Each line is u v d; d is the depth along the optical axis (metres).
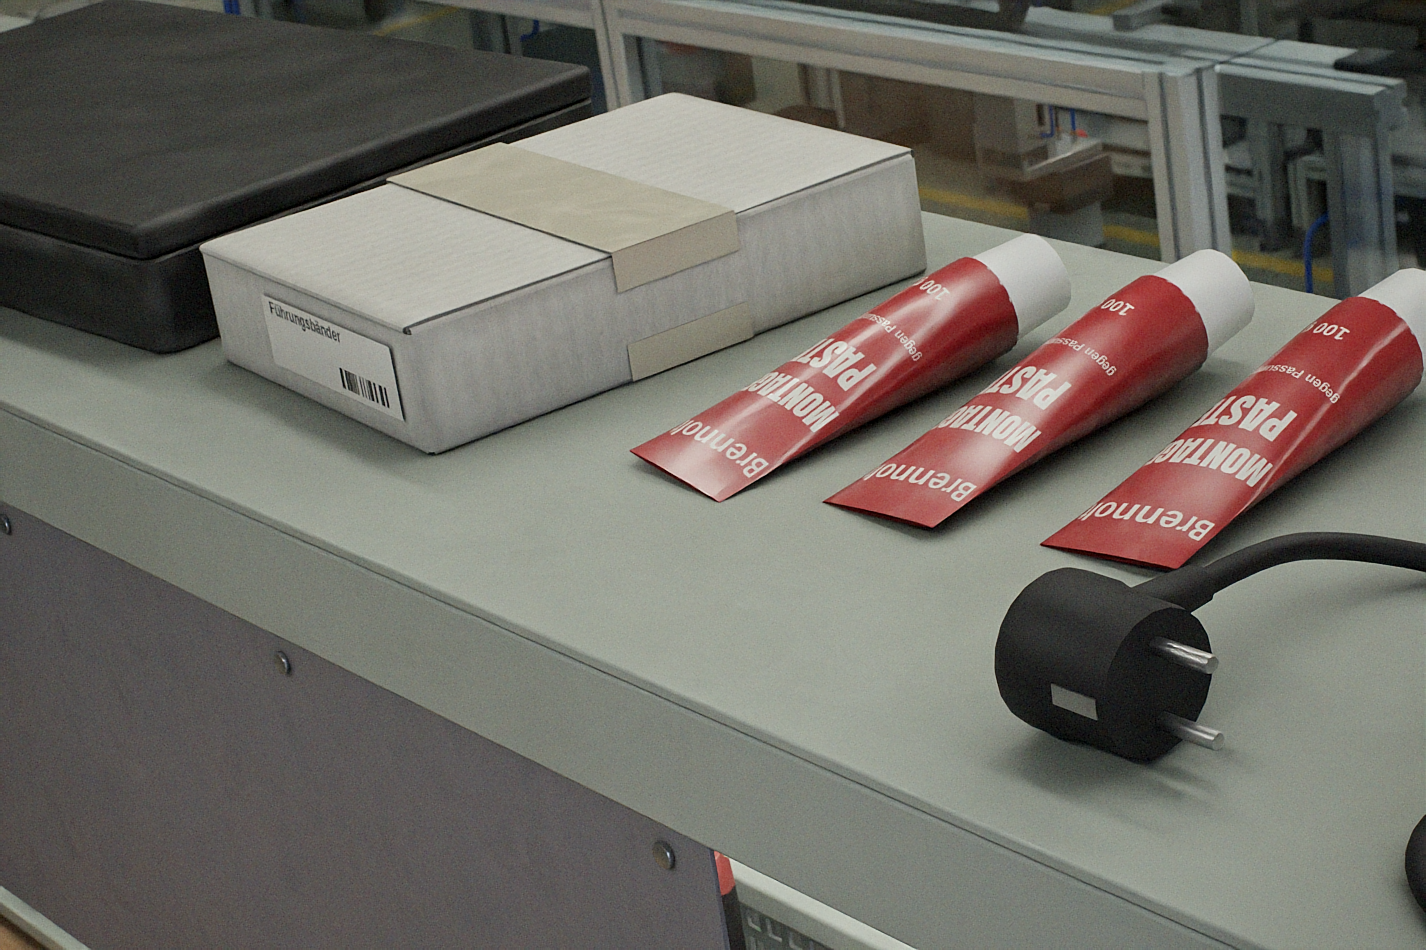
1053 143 3.070
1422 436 0.854
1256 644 0.750
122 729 1.099
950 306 0.930
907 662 0.770
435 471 0.943
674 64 3.909
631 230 0.991
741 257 1.002
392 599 0.882
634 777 0.806
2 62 1.349
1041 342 0.969
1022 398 0.872
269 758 1.003
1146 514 0.814
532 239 1.002
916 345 0.922
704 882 0.804
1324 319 0.858
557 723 0.829
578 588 0.843
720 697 0.767
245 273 1.030
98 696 1.106
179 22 1.372
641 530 0.875
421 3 8.930
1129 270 1.020
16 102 1.273
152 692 1.064
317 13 9.014
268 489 0.950
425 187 1.075
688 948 0.823
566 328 0.970
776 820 0.756
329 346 0.987
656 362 0.992
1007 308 0.937
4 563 1.136
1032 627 0.702
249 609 0.964
